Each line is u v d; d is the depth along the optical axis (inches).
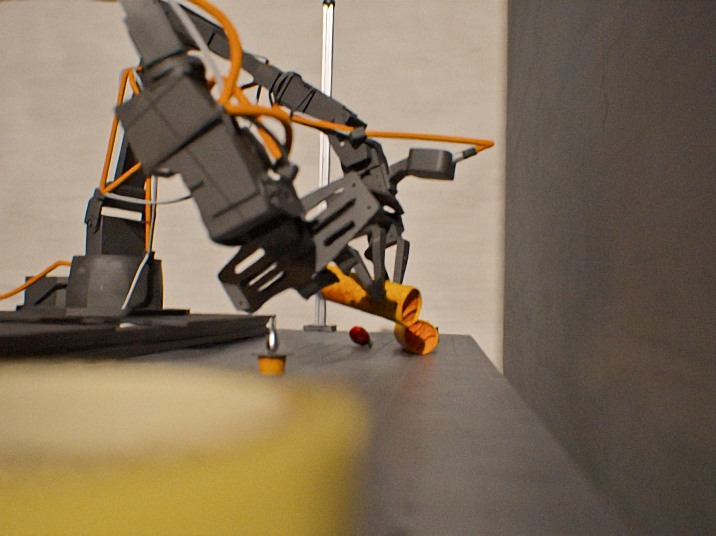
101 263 34.05
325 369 22.92
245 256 21.33
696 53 19.82
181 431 5.04
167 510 2.17
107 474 2.22
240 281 21.19
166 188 111.43
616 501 28.67
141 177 36.51
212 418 4.92
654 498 23.23
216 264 109.34
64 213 114.18
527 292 66.89
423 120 105.09
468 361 27.41
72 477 2.18
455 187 103.74
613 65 30.64
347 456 3.08
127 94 113.44
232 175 16.26
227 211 16.48
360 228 20.33
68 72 115.43
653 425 23.49
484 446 11.18
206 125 16.25
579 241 38.52
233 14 111.10
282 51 109.40
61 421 5.03
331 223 21.87
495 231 102.42
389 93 106.18
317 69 108.29
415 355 29.83
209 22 34.60
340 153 28.10
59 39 116.03
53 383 5.02
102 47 114.64
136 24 16.15
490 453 10.67
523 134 74.01
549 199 51.69
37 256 114.58
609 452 30.13
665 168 22.62
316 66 108.34
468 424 13.18
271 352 20.28
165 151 16.36
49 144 115.31
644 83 25.40
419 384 19.38
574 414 39.19
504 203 102.42
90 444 5.08
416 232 104.36
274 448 2.67
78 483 2.11
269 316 41.08
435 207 104.08
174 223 110.88
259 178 16.62
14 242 115.42
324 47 51.95
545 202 54.06
